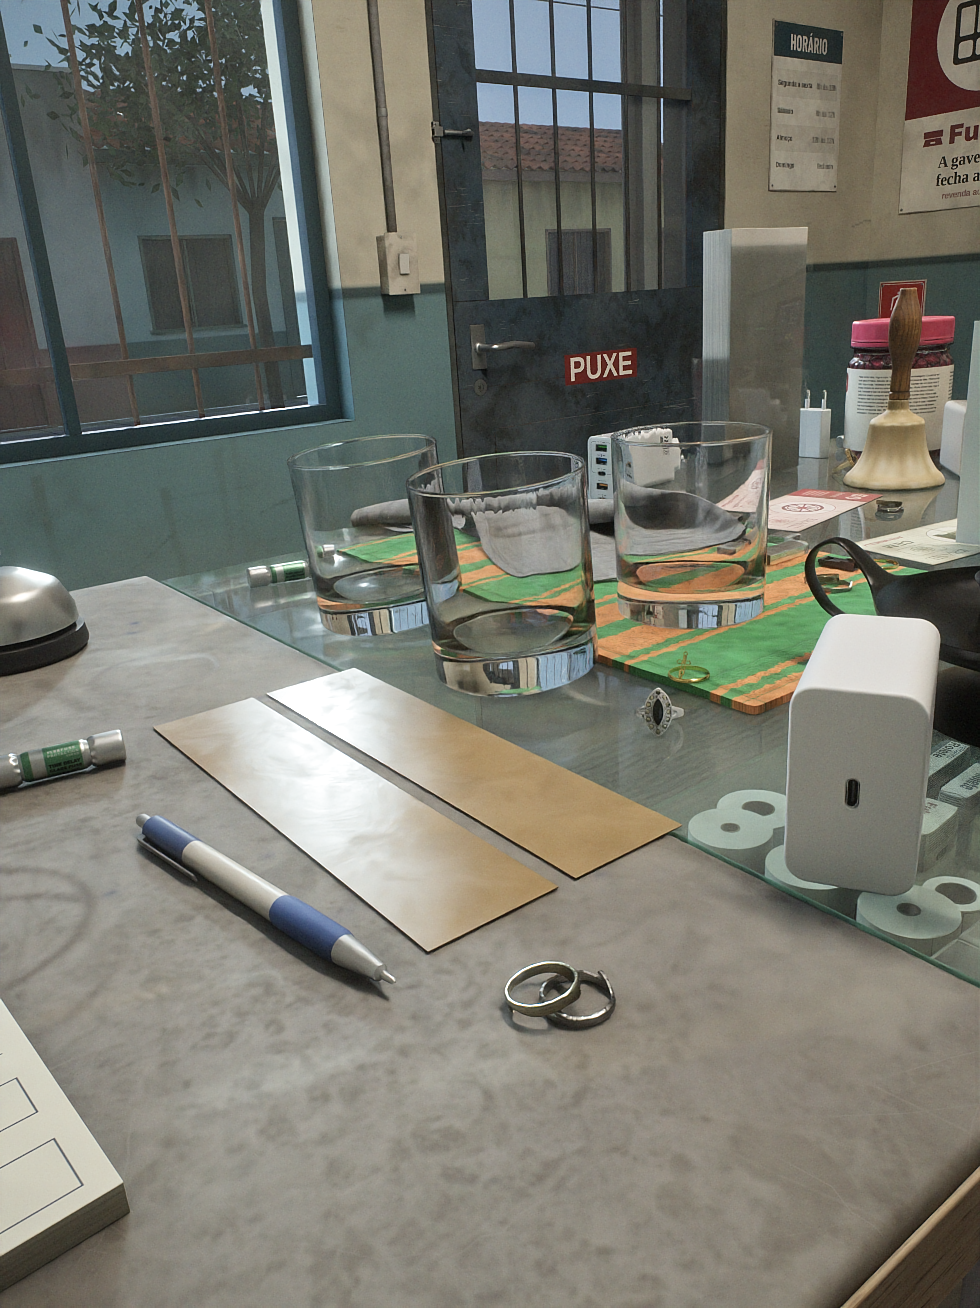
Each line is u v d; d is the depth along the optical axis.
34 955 0.292
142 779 0.400
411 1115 0.226
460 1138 0.219
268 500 2.022
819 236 2.860
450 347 2.202
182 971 0.281
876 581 0.440
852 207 2.919
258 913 0.302
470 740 0.414
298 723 0.445
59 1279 0.192
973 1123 0.214
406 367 2.145
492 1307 0.182
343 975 0.275
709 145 2.532
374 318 2.073
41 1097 0.227
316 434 2.053
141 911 0.311
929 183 2.818
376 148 1.992
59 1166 0.208
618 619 0.543
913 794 0.280
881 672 0.289
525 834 0.339
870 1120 0.217
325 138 1.926
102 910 0.312
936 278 2.872
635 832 0.336
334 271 2.019
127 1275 0.192
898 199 2.903
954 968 0.274
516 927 0.291
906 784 0.280
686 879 0.309
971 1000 0.250
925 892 0.726
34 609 0.536
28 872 0.337
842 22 2.719
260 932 0.296
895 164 2.884
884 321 0.930
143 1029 0.259
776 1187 0.202
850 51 2.764
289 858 0.335
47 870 0.337
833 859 0.297
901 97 2.824
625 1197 0.202
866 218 2.969
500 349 2.210
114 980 0.279
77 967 0.285
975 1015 0.245
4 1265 0.190
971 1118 0.216
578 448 2.490
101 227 1.863
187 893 0.319
